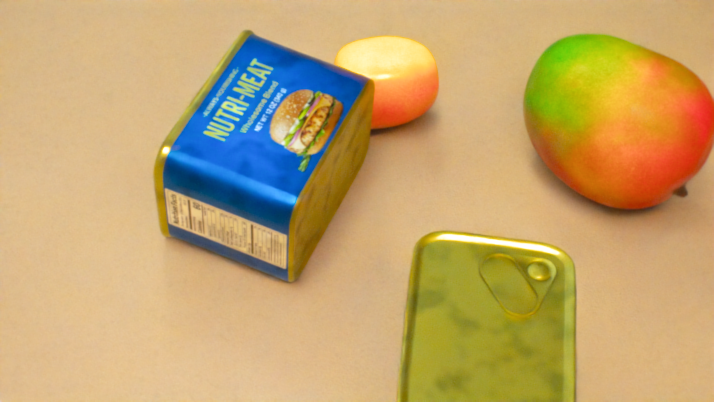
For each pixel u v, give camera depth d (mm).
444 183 789
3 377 694
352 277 743
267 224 686
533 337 625
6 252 744
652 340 725
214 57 848
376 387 699
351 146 750
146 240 753
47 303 724
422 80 778
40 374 696
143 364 702
